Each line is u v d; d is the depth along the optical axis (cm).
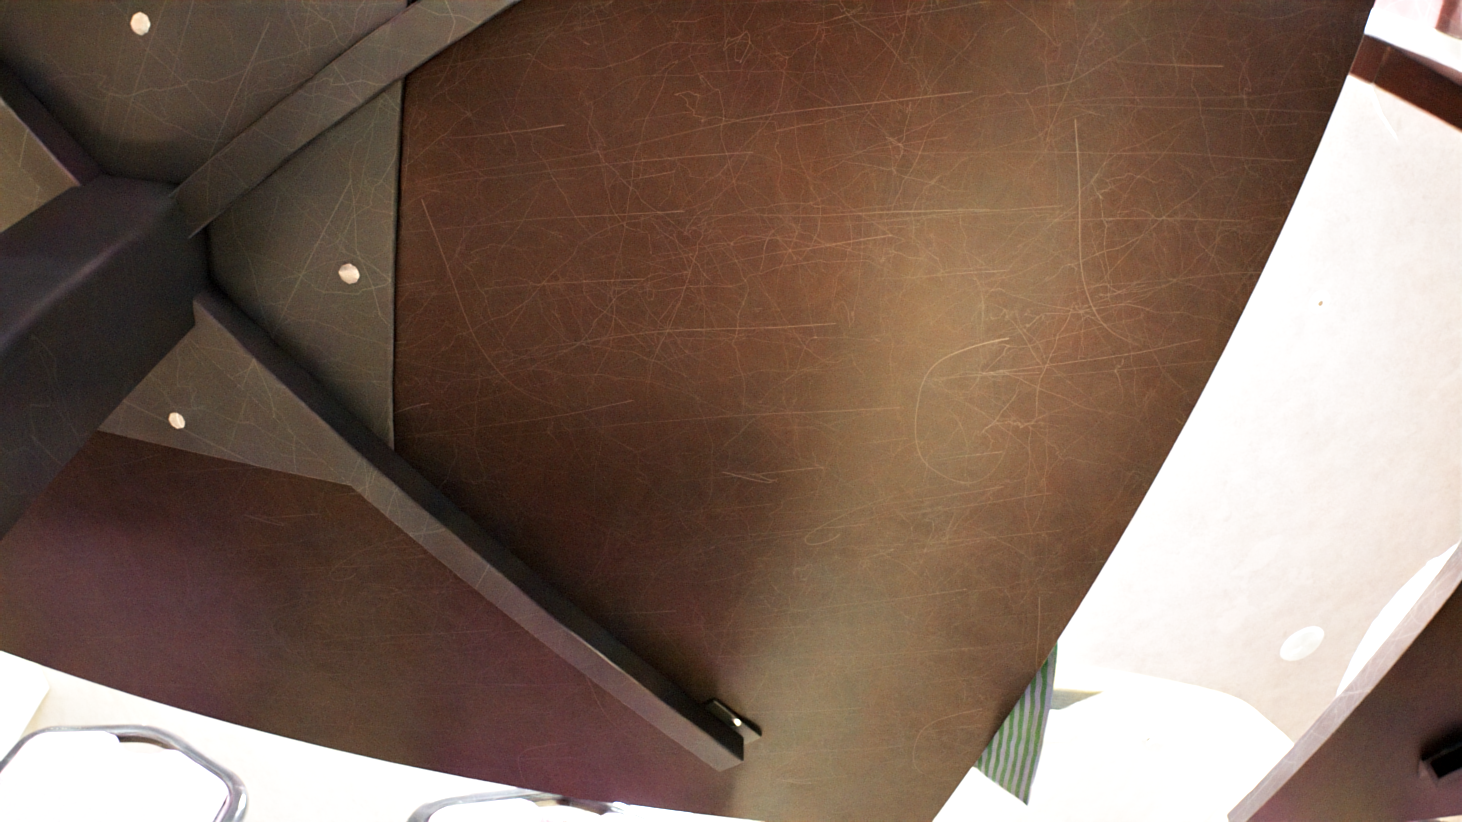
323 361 47.6
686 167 42.1
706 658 61.4
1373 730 69.9
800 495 53.1
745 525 54.5
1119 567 309.4
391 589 58.4
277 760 427.5
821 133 41.1
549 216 43.5
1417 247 234.1
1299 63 37.6
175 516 55.4
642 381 48.8
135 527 56.2
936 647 60.7
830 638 60.2
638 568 56.6
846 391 49.0
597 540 55.4
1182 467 283.5
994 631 59.9
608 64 39.3
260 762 430.2
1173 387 48.6
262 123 37.5
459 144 41.4
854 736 66.6
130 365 37.3
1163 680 378.4
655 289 45.8
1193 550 305.1
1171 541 302.4
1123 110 39.8
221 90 38.8
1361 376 261.7
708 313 46.5
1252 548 305.2
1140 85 39.0
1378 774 75.0
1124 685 379.3
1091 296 45.5
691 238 44.2
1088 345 47.1
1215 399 268.0
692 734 61.6
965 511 53.8
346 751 70.1
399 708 66.0
